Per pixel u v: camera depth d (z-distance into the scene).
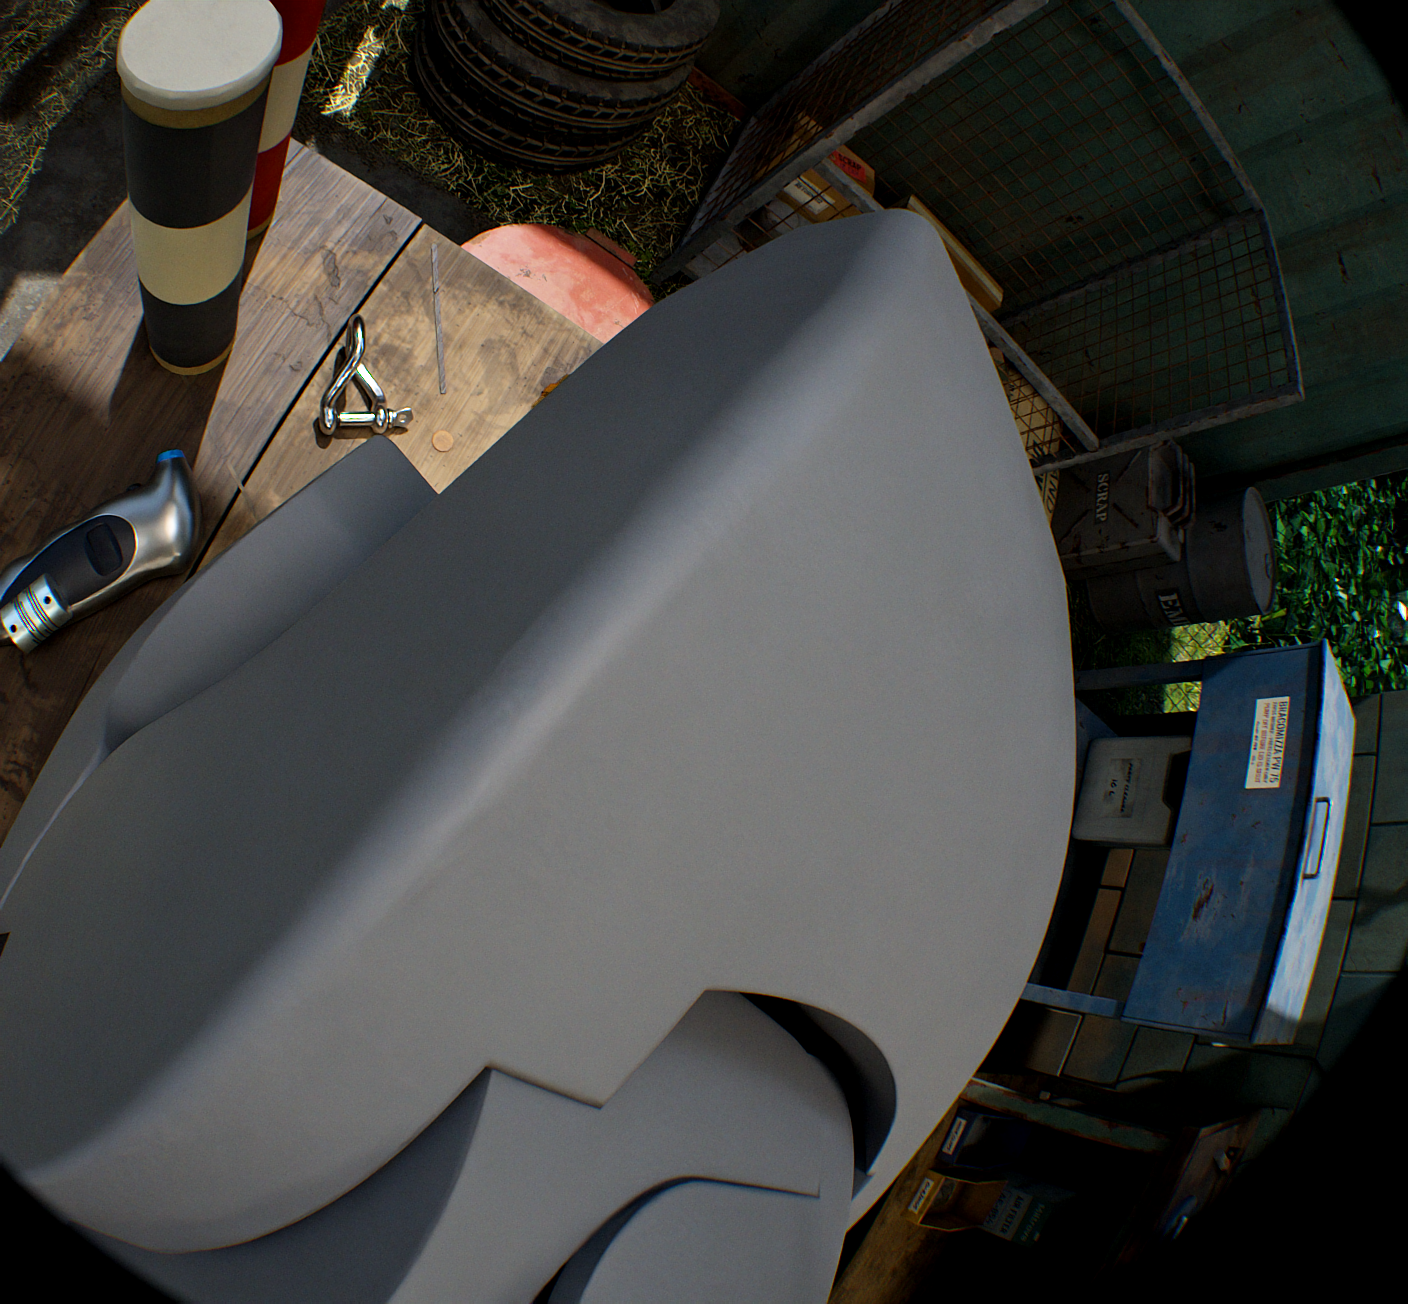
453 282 0.469
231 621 0.092
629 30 1.167
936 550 0.050
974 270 1.766
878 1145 0.058
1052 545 0.092
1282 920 0.964
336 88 1.347
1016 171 1.651
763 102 1.706
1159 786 1.576
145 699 0.076
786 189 1.675
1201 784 1.306
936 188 1.709
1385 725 1.324
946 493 0.053
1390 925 1.028
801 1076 0.058
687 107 1.772
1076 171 1.553
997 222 1.804
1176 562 1.849
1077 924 1.744
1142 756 1.663
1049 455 1.577
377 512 0.118
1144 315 1.813
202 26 0.179
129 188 0.230
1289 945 0.954
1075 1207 1.278
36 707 0.317
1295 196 1.208
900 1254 1.286
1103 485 2.031
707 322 0.057
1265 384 1.704
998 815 0.060
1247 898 1.063
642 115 1.382
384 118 1.389
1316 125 1.028
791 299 0.053
